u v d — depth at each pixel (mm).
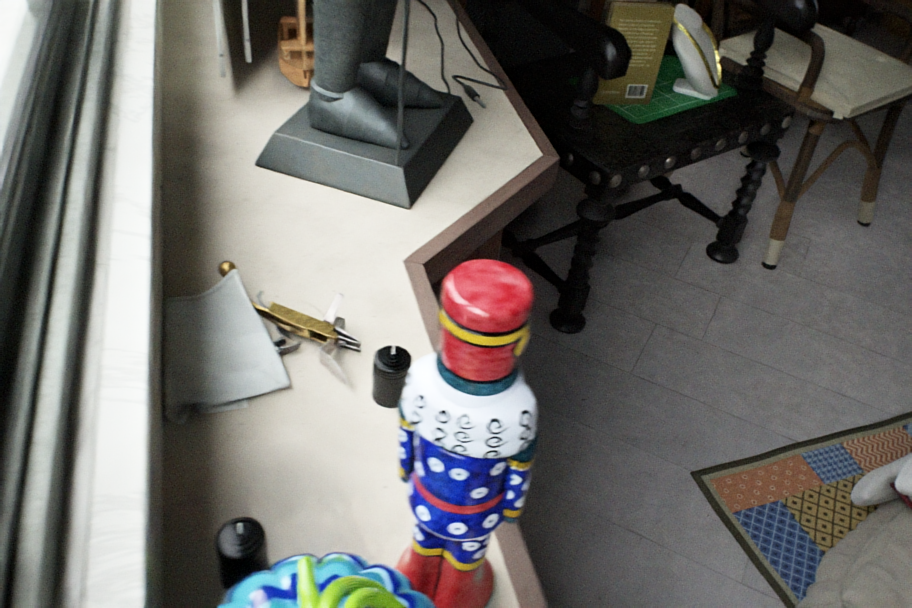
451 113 1091
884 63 2148
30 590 416
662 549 1555
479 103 1190
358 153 983
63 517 464
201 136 1060
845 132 2954
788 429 1821
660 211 2441
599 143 1750
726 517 1619
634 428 1778
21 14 953
